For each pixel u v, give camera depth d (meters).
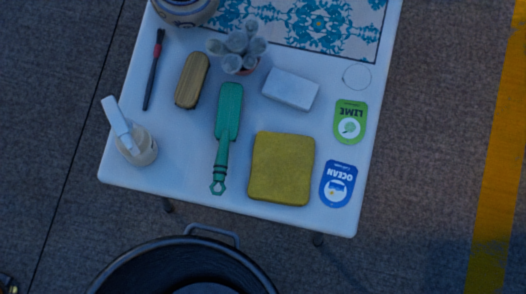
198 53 1.423
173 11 1.381
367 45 1.467
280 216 1.378
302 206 1.381
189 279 2.023
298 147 1.395
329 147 1.412
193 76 1.410
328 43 1.468
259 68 1.455
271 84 1.418
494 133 2.164
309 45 1.467
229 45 1.365
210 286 2.031
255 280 1.534
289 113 1.430
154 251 1.523
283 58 1.461
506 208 2.105
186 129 1.422
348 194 1.386
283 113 1.430
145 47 1.467
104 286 1.504
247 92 1.442
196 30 1.476
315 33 1.474
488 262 2.065
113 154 1.408
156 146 1.395
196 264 1.761
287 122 1.425
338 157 1.407
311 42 1.469
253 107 1.433
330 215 1.377
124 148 1.398
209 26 1.476
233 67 1.356
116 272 1.505
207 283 2.033
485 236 2.084
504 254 2.071
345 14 1.484
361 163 1.404
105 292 1.533
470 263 2.064
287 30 1.475
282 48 1.466
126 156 1.318
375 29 1.476
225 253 1.505
